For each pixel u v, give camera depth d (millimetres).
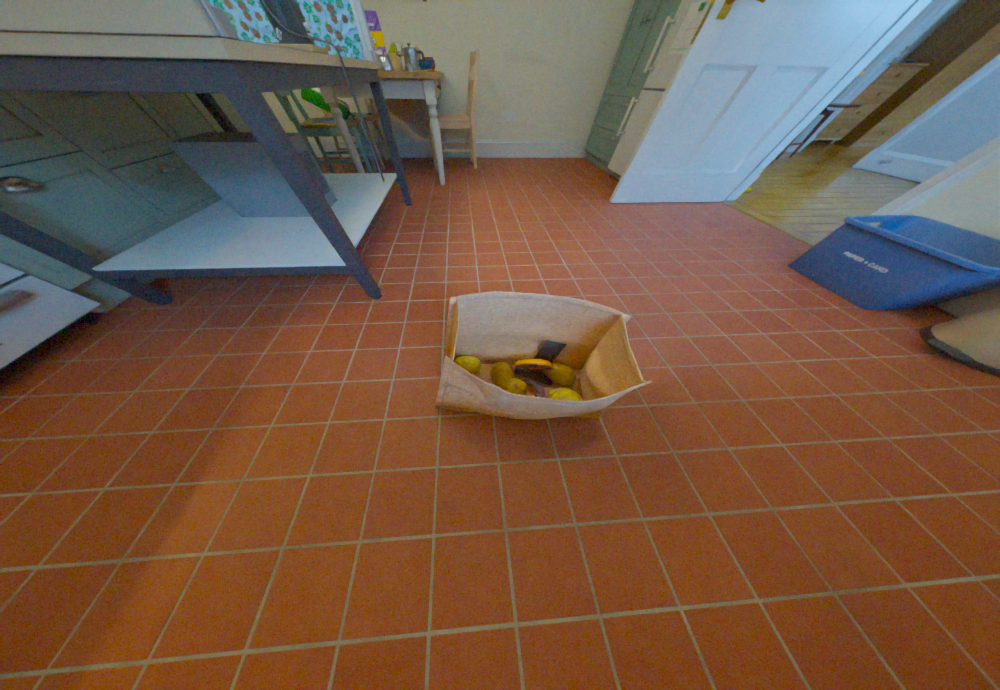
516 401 433
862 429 662
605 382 563
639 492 554
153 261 813
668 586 452
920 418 686
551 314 651
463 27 1921
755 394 731
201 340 848
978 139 2041
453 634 410
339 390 724
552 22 1924
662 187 1725
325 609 428
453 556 477
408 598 438
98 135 908
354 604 432
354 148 1794
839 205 1859
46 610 422
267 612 424
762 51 1143
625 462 597
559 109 2420
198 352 812
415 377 756
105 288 935
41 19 346
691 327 925
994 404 720
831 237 1070
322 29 1038
